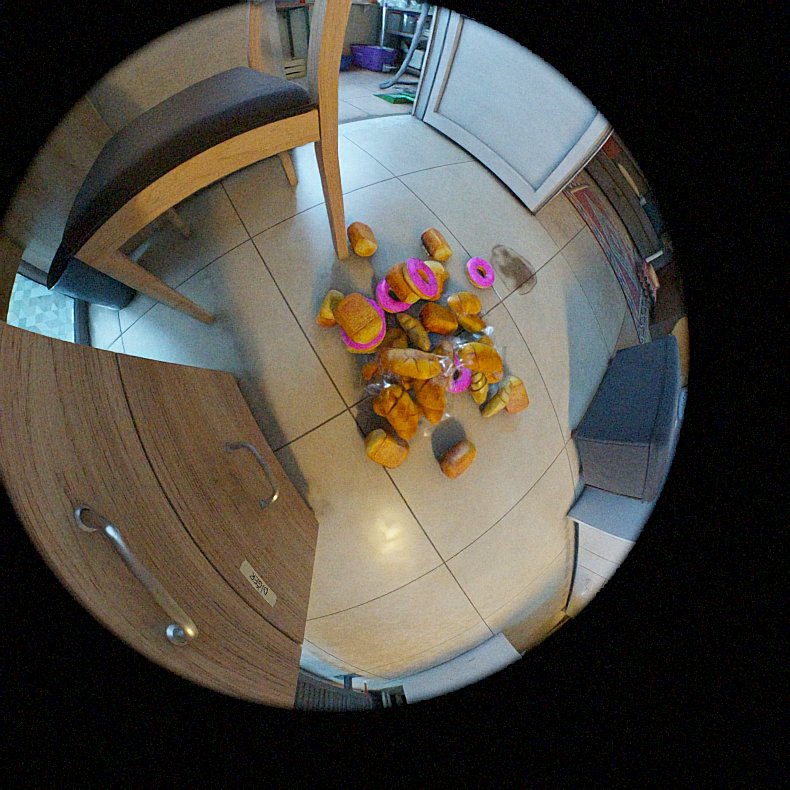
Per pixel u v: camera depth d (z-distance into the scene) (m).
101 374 0.138
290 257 0.581
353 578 0.421
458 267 0.572
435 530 0.444
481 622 0.327
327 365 0.527
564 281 0.569
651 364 0.223
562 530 0.393
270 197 0.628
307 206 0.615
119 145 0.145
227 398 0.382
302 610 0.164
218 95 0.146
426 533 0.444
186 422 0.236
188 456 0.205
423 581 0.408
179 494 0.159
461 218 0.607
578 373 0.505
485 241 0.591
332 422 0.503
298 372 0.525
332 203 0.361
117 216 0.164
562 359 0.516
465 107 0.495
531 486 0.448
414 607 0.385
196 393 0.293
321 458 0.488
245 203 0.627
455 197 0.626
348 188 0.629
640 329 0.522
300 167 0.655
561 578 0.312
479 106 0.441
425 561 0.424
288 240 0.592
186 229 0.578
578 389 0.495
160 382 0.224
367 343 0.441
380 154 0.669
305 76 0.929
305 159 0.665
